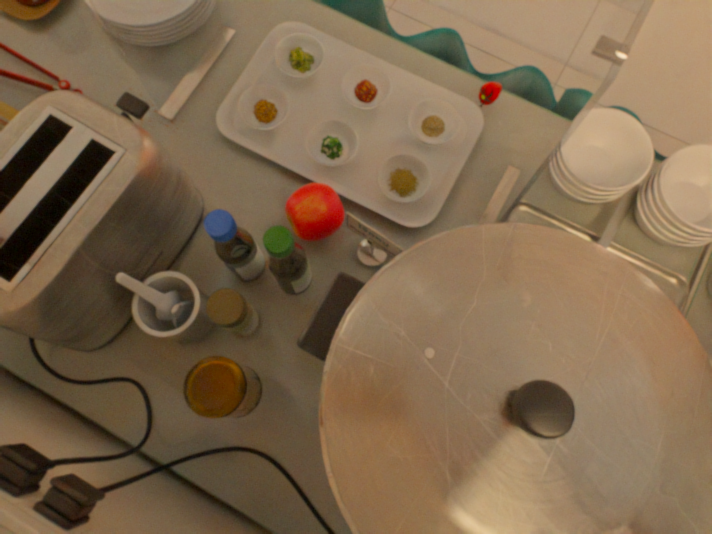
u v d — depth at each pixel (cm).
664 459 37.3
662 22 173.7
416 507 36.7
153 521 51.3
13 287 51.7
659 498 36.8
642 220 68.6
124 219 56.6
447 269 41.7
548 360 38.6
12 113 75.7
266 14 83.8
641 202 68.3
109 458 54.5
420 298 40.8
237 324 60.9
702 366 40.4
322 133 75.7
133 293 66.0
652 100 166.1
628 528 36.2
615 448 37.2
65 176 55.5
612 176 70.1
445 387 38.2
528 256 41.9
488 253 42.1
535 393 34.9
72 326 58.9
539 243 42.7
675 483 37.3
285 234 55.4
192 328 63.7
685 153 65.9
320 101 78.6
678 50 170.9
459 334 39.3
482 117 76.5
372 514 37.3
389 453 37.6
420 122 76.7
